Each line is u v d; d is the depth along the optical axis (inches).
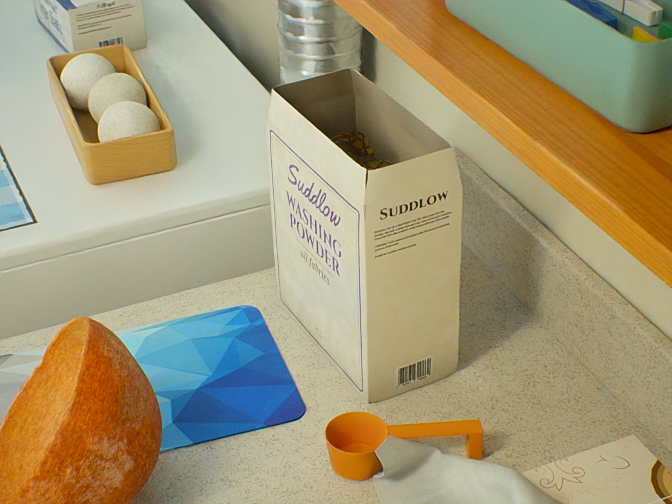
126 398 39.13
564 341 48.55
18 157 57.33
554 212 48.56
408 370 46.24
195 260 54.78
